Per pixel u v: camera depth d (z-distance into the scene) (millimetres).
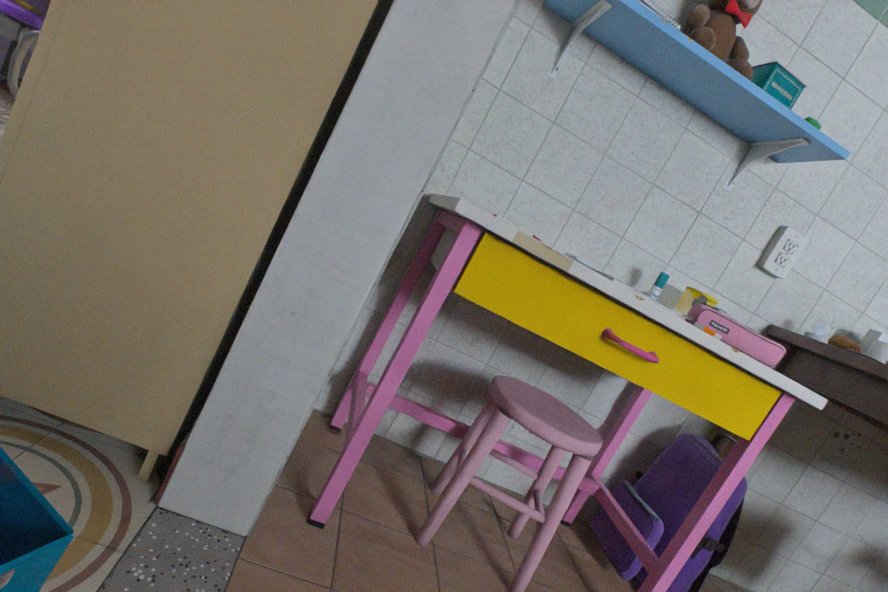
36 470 719
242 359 730
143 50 654
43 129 660
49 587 583
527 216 1247
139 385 753
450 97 683
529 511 980
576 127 1211
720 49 1101
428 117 685
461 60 674
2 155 663
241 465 768
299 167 710
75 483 732
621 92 1206
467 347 1307
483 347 1312
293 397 753
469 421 1357
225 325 748
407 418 1332
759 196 1311
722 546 1188
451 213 1009
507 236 788
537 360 1340
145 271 717
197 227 712
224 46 664
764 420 967
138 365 746
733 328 993
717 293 1362
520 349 1326
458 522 1143
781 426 1487
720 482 994
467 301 1278
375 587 834
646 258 1311
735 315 1383
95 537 669
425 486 1220
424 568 939
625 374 904
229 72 672
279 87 683
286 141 700
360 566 861
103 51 648
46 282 704
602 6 1008
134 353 741
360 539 925
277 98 686
